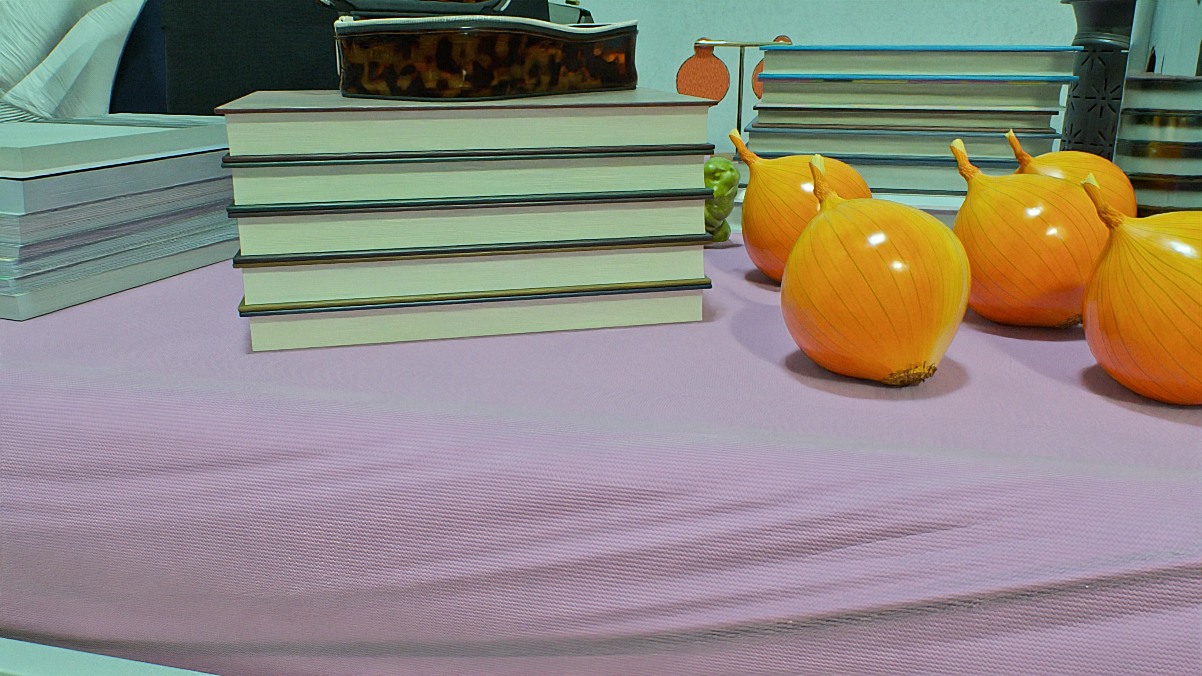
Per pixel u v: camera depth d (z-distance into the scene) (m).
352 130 0.430
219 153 0.605
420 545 0.326
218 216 0.623
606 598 0.311
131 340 0.463
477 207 0.447
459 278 0.459
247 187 0.428
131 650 0.375
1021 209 0.452
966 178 0.496
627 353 0.444
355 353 0.444
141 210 0.556
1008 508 0.292
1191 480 0.304
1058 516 0.288
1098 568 0.279
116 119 0.658
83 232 0.519
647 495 0.312
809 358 0.437
